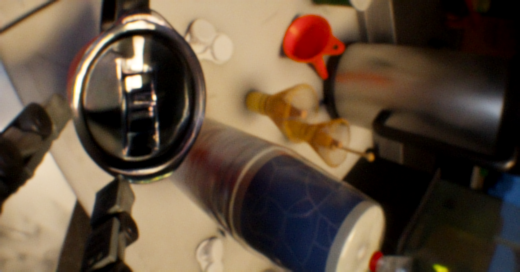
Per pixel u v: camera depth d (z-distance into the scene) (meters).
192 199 0.275
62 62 0.254
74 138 0.277
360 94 0.482
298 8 0.461
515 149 0.296
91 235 0.104
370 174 0.647
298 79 0.493
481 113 0.333
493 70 0.330
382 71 0.450
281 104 0.378
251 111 0.438
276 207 0.185
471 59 0.362
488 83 0.328
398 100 0.429
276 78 0.459
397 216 0.533
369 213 0.165
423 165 3.438
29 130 0.080
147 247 0.360
